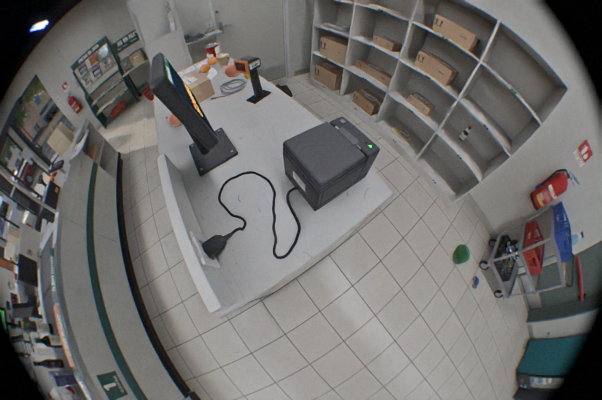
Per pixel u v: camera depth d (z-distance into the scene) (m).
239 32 1.431
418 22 0.733
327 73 1.912
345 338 1.043
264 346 1.018
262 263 0.404
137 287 1.103
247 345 1.015
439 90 1.182
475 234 1.338
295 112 0.623
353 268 1.262
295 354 0.996
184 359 0.907
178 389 0.663
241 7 1.154
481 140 1.055
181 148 0.559
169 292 1.140
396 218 1.427
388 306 1.129
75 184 0.720
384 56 1.434
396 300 1.144
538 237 0.633
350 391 0.840
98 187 1.052
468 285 1.127
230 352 0.981
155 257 1.254
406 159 1.682
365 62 1.511
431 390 0.725
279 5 1.320
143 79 2.380
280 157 0.531
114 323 0.606
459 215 1.433
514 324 0.783
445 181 1.486
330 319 1.108
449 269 1.213
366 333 1.051
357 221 0.448
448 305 1.076
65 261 0.432
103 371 0.271
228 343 1.011
